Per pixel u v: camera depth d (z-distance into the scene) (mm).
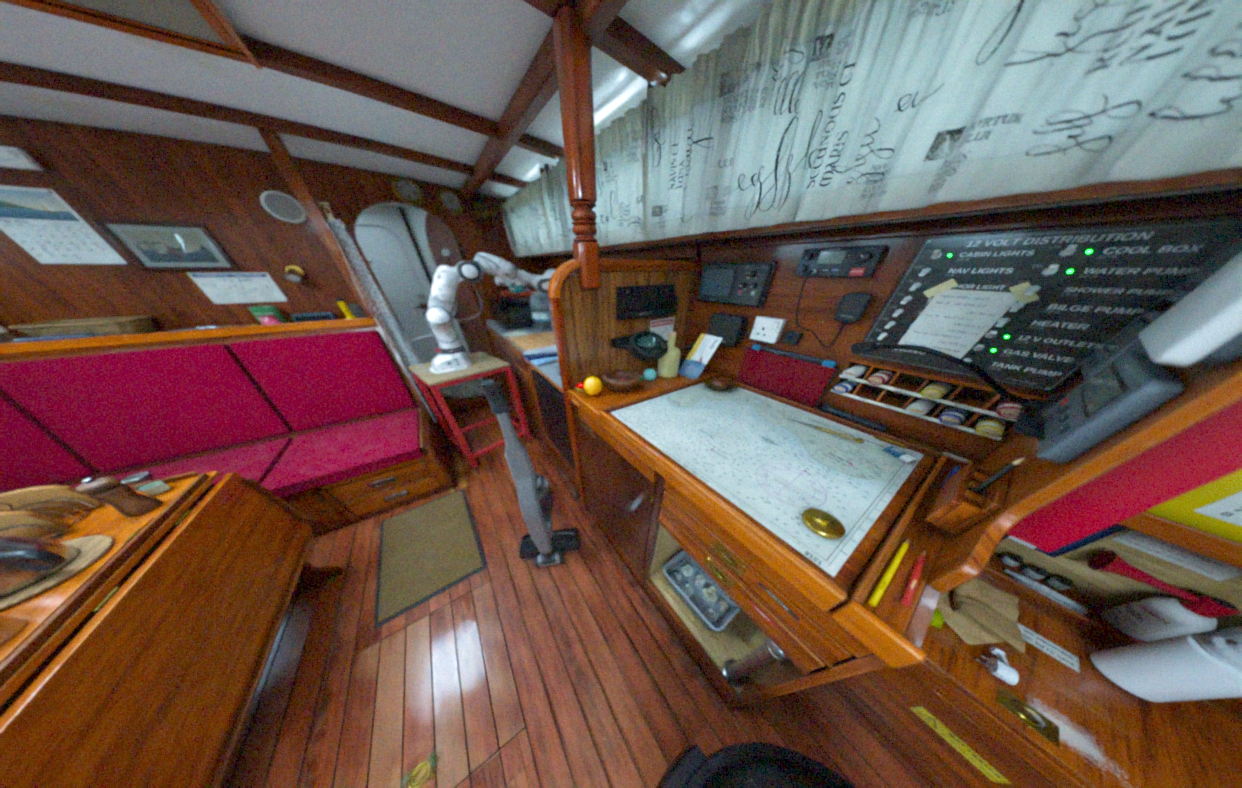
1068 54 281
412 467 1347
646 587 1016
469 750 709
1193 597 549
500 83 710
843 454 600
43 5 479
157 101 815
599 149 855
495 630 944
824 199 477
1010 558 751
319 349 1376
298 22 565
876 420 701
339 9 532
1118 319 401
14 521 545
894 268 578
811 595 361
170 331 1265
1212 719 501
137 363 1103
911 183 391
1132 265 380
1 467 1000
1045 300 443
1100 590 667
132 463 1160
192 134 1065
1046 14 271
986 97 319
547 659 873
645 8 490
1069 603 660
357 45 617
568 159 597
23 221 1018
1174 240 354
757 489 505
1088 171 298
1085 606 668
